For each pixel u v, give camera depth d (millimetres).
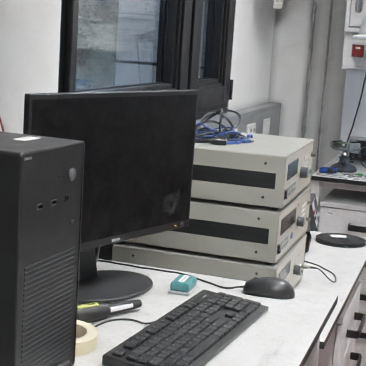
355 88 4265
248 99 4104
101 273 1927
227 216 2174
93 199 1732
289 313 1763
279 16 4453
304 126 4458
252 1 3967
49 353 1312
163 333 1530
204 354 1476
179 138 1936
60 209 1293
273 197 2129
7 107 1951
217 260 2197
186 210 2003
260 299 1845
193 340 1515
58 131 1621
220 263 2195
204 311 1668
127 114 1777
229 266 2189
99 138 1718
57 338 1333
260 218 2148
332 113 4436
